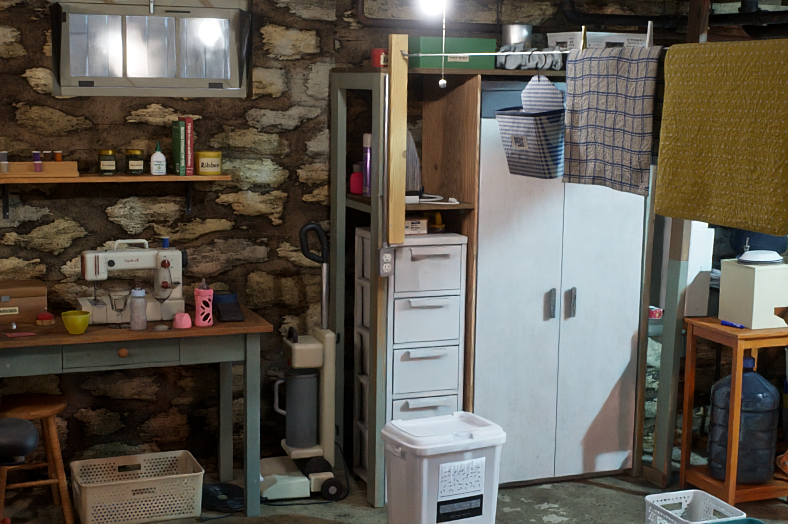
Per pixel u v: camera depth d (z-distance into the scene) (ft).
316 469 16.124
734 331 15.547
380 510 15.655
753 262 15.778
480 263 15.797
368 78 15.328
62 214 15.877
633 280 16.684
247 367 15.036
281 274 17.050
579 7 18.106
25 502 15.735
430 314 15.724
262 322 15.129
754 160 8.482
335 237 16.791
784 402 18.486
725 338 15.664
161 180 15.520
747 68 8.545
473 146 15.625
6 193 15.132
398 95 14.914
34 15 15.356
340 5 16.811
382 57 15.283
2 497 14.489
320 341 16.155
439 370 15.886
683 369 18.575
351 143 17.168
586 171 10.706
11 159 15.532
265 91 16.528
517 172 11.889
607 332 16.651
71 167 15.326
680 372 18.564
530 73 15.656
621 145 10.198
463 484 13.796
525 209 15.924
